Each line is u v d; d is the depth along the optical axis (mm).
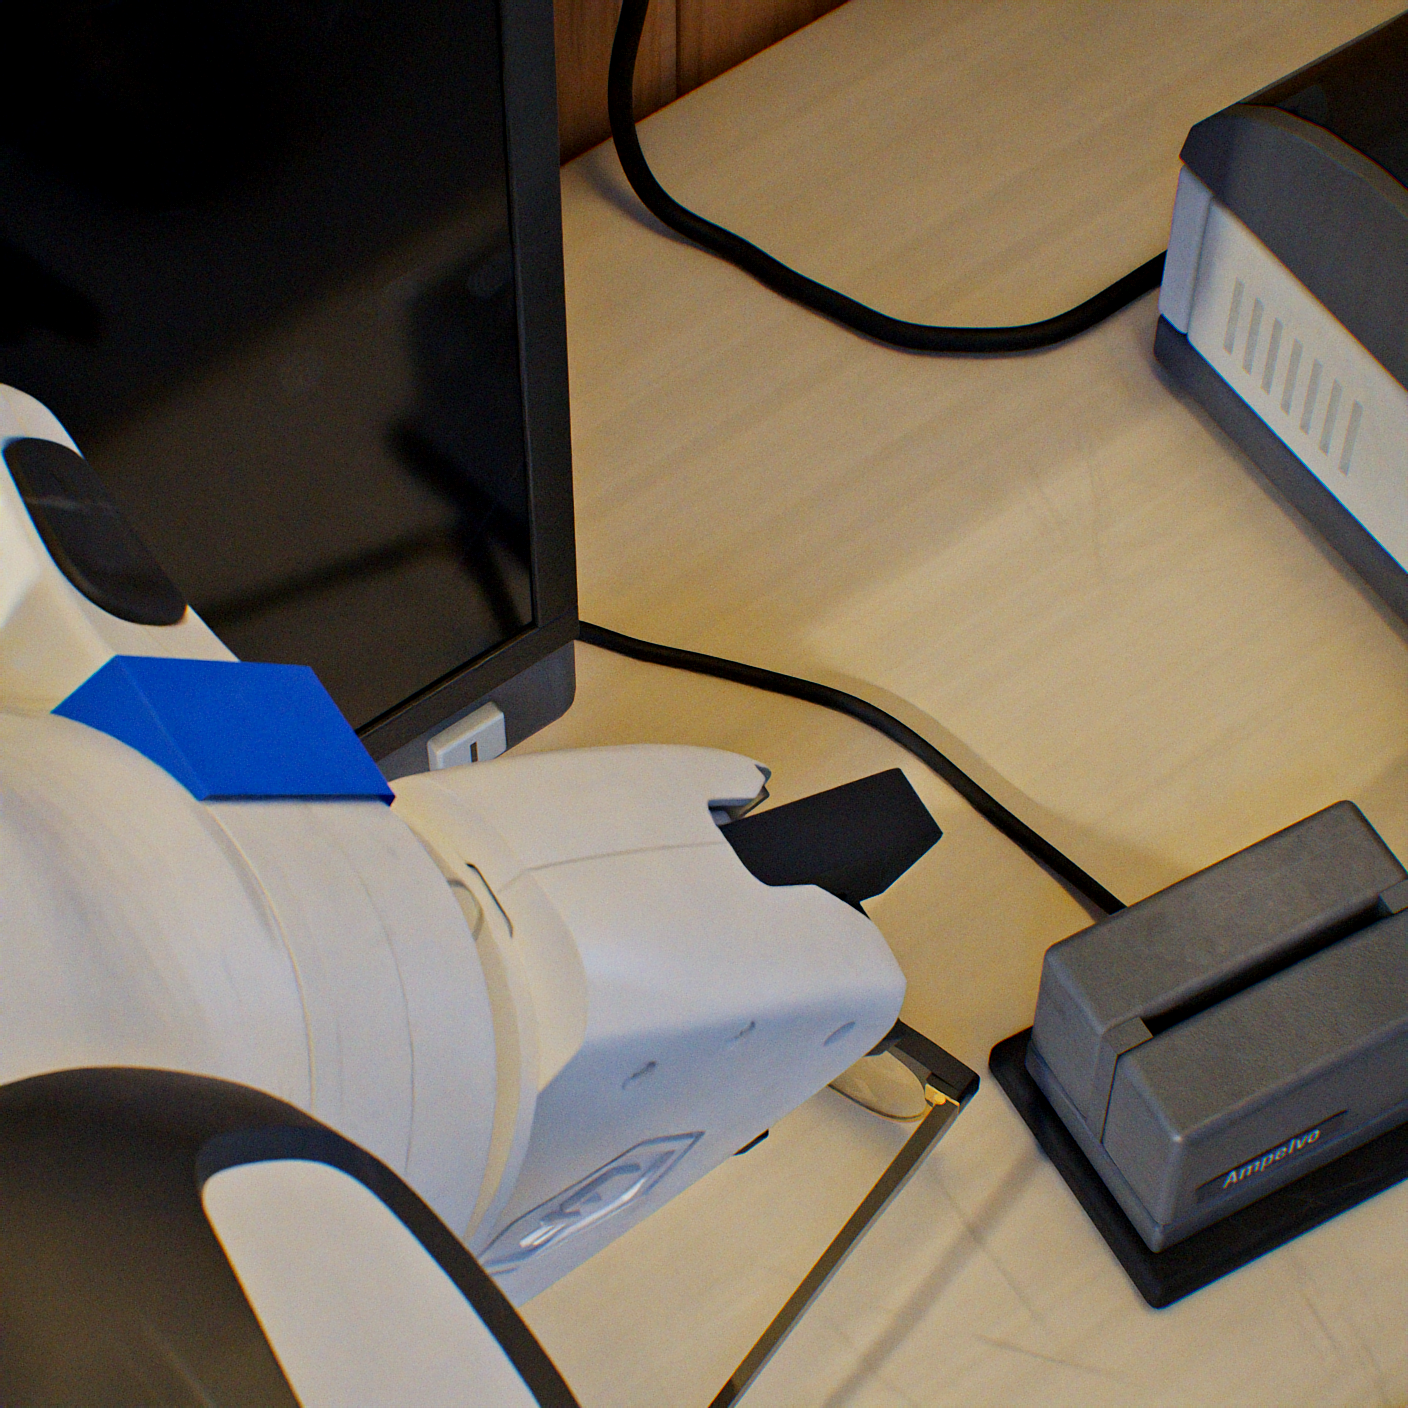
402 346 658
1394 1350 823
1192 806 894
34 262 581
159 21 561
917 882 883
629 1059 513
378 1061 451
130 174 581
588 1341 824
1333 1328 826
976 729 905
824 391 956
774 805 894
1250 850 816
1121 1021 794
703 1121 560
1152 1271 822
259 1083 430
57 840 418
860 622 920
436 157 626
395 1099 455
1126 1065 790
